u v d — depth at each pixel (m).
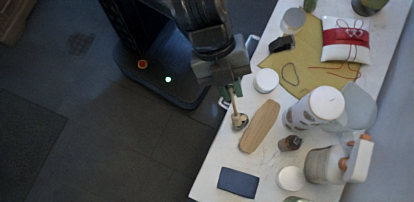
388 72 0.912
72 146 1.675
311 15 0.907
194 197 0.807
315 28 0.899
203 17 0.438
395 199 0.626
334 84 0.865
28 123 1.695
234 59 0.499
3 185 1.629
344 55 0.839
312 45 0.889
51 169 1.651
